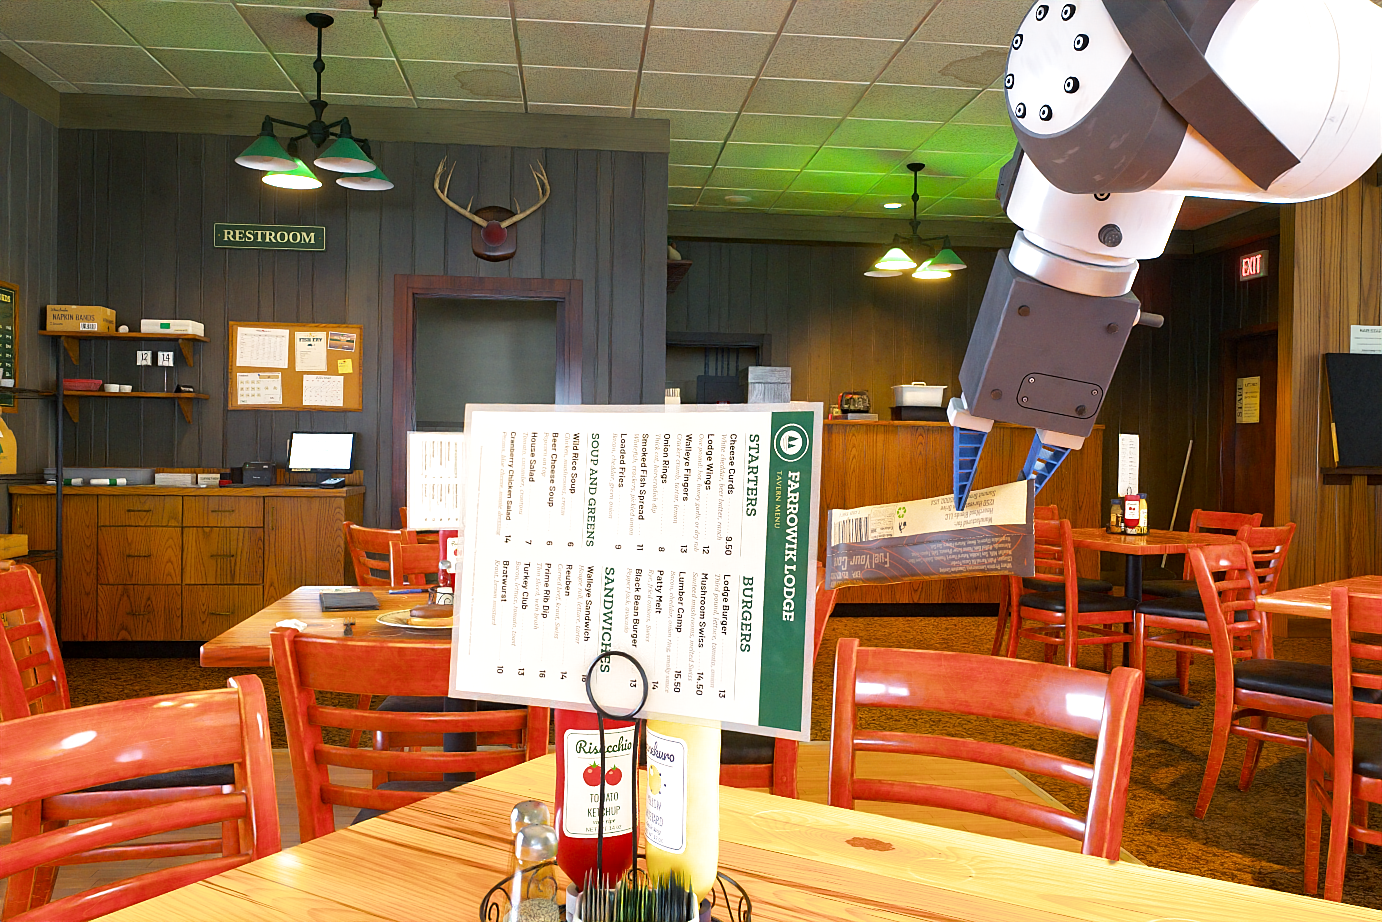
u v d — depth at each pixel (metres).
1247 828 3.355
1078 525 7.710
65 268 6.115
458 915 0.886
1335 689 2.459
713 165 7.520
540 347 9.374
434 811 1.138
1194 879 0.982
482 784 1.232
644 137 6.444
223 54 5.477
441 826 1.094
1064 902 0.929
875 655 1.642
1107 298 0.612
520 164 6.377
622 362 6.454
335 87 5.966
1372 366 6.896
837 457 7.518
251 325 6.217
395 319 6.296
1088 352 0.628
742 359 11.225
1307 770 2.843
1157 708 4.944
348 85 5.930
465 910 0.896
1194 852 3.146
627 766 0.857
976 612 7.670
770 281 9.223
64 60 5.586
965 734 4.442
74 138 6.111
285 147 6.234
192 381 6.196
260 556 5.744
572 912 0.855
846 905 0.917
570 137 6.398
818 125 6.543
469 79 5.808
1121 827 1.430
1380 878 2.964
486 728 1.699
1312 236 6.911
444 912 0.891
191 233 6.185
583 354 6.430
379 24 5.076
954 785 3.760
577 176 6.412
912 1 4.719
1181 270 9.613
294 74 5.764
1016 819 1.508
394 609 2.539
